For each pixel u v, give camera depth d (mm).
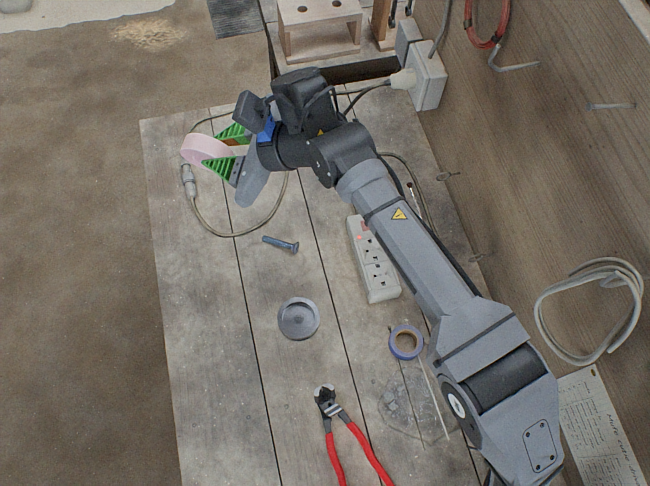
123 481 1560
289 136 624
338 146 541
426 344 876
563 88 600
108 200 1976
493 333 469
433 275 491
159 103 2180
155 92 2206
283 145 629
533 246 738
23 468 1571
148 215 1951
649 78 475
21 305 1793
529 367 462
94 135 2106
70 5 2424
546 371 467
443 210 988
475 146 851
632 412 597
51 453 1590
